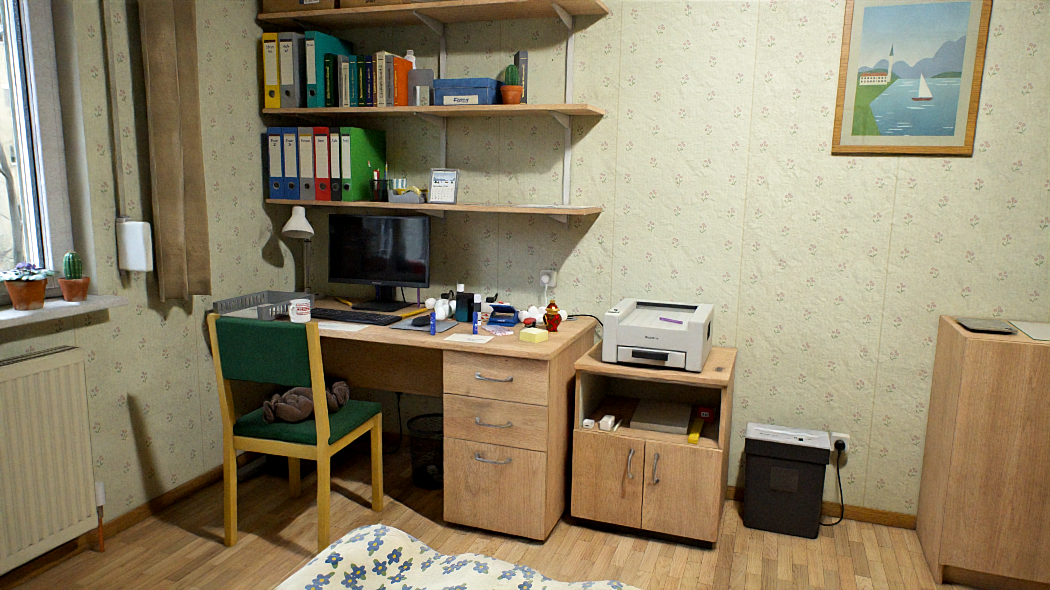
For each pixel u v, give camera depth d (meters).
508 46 3.064
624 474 2.646
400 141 3.307
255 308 3.118
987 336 2.300
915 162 2.612
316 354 2.341
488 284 3.266
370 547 1.226
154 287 2.748
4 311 2.222
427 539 2.654
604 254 3.059
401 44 3.232
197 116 2.698
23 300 2.231
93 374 2.529
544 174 3.096
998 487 2.301
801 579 2.436
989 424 2.282
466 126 3.185
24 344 2.290
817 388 2.847
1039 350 2.206
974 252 2.592
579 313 3.138
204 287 2.808
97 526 2.591
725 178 2.844
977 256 2.591
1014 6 2.443
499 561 1.212
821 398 2.847
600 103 2.968
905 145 2.601
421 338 2.651
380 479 2.847
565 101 3.016
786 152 2.754
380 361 3.334
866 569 2.507
